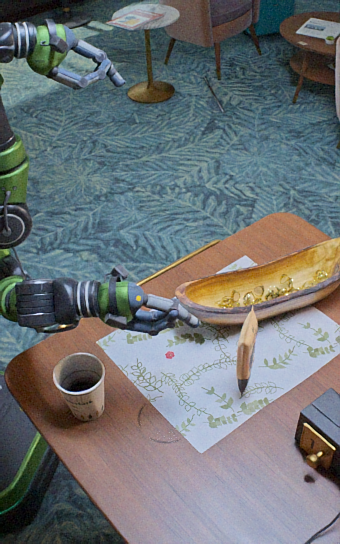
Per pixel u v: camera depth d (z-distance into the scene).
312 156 3.312
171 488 1.009
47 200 3.105
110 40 4.594
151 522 0.964
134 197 3.092
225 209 2.996
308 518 0.956
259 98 3.808
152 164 3.300
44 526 1.853
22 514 1.784
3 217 1.086
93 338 1.260
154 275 1.460
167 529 0.954
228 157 3.325
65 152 3.428
